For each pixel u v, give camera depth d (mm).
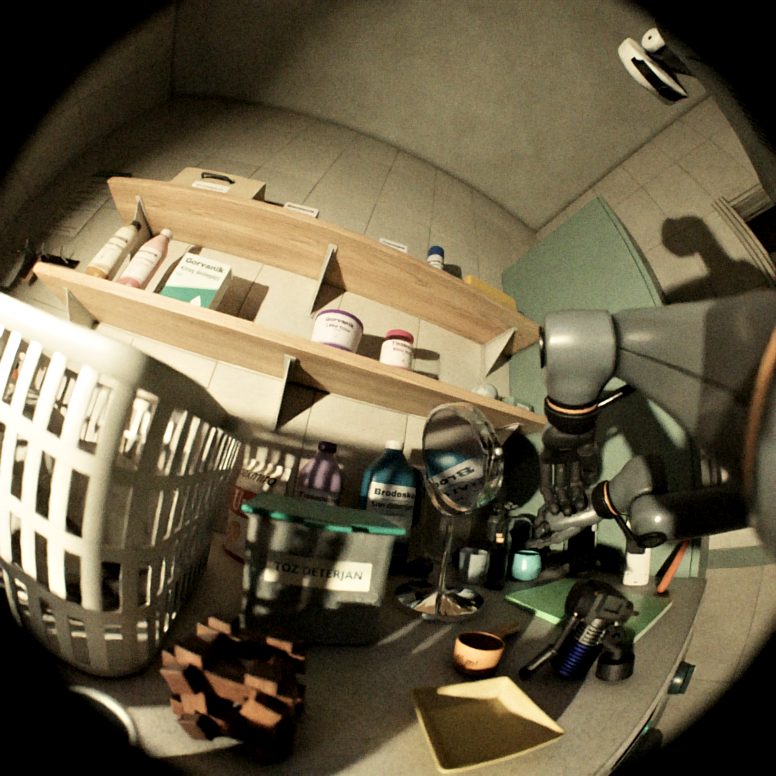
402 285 687
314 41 545
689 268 591
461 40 530
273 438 545
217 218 484
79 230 364
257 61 591
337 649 176
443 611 271
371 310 754
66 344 65
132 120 482
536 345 834
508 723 76
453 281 647
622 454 472
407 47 598
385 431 666
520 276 988
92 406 258
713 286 497
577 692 92
